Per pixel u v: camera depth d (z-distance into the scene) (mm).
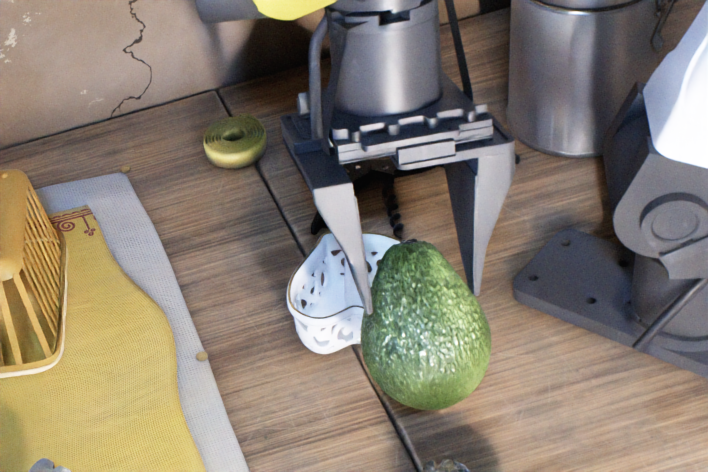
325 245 929
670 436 813
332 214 737
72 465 863
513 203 978
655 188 764
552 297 893
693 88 729
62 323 936
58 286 984
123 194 1052
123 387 903
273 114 1101
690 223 770
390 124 727
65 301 960
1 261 880
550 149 1006
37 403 907
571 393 849
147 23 1092
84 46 1093
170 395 887
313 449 854
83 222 1028
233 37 1117
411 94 733
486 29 1131
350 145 728
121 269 983
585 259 912
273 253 986
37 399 909
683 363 843
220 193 1044
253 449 862
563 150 1000
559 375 860
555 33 940
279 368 907
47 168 1104
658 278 821
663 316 811
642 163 755
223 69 1135
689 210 764
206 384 897
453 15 730
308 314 926
